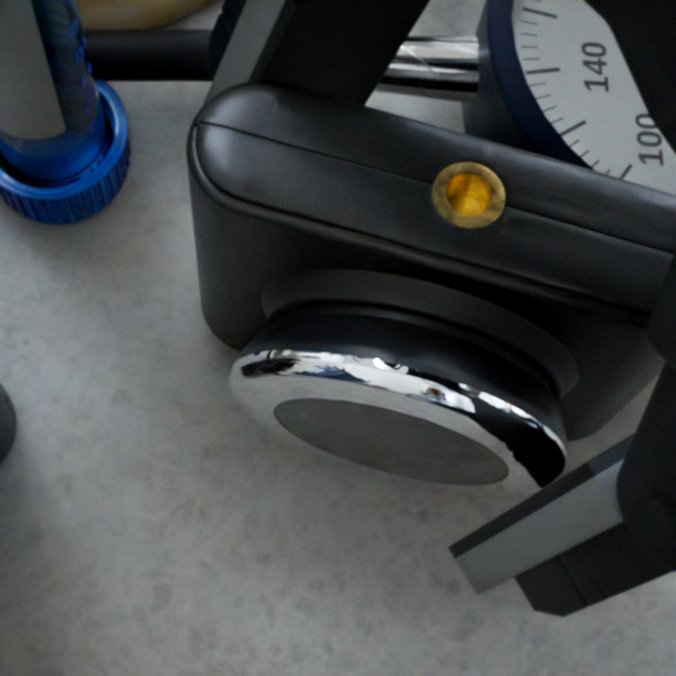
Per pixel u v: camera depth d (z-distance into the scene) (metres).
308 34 0.137
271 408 0.156
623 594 0.180
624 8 0.093
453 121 0.202
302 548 0.179
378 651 0.175
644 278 0.136
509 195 0.138
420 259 0.137
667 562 0.113
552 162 0.140
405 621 0.176
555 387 0.153
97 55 0.184
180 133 0.198
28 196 0.180
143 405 0.184
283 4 0.131
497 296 0.140
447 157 0.139
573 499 0.123
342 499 0.181
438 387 0.137
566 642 0.177
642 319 0.137
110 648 0.172
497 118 0.178
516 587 0.179
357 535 0.180
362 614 0.176
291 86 0.143
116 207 0.193
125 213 0.193
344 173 0.138
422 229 0.136
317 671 0.173
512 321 0.143
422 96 0.188
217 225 0.144
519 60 0.172
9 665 0.170
